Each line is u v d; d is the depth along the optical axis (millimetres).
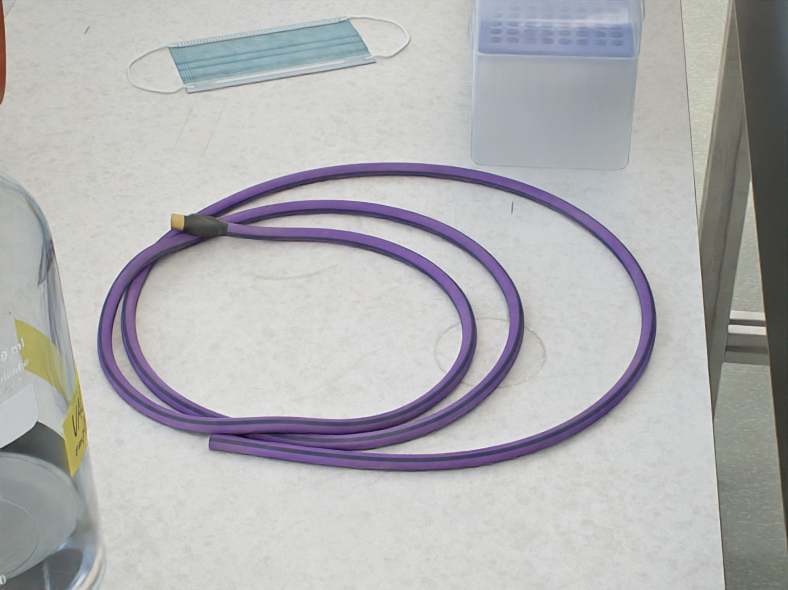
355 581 604
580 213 790
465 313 725
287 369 706
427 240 785
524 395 690
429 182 827
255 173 836
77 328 731
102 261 773
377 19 973
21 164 845
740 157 1671
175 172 838
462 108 888
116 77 920
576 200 812
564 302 743
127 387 686
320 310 740
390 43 950
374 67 927
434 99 896
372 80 914
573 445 664
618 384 684
